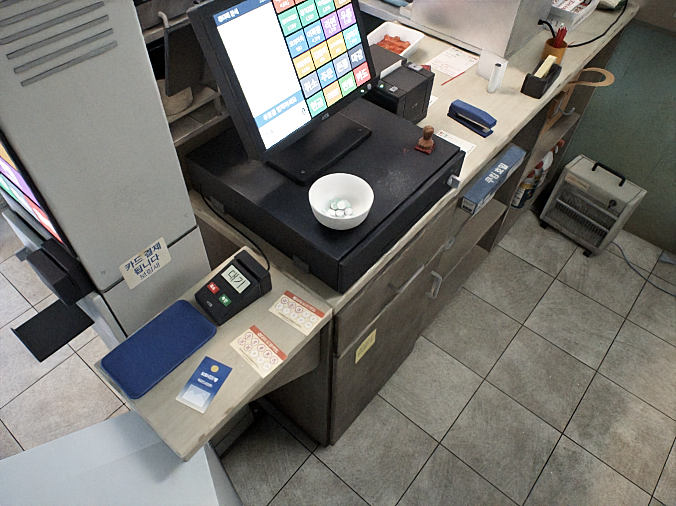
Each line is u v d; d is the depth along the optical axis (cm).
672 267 215.2
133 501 77.1
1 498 76.9
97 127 64.2
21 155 58.6
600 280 209.8
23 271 205.2
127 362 83.5
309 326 89.0
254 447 162.9
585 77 197.2
